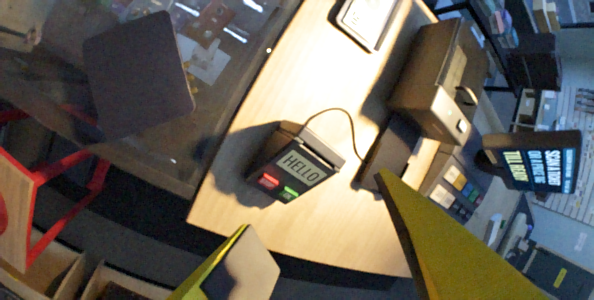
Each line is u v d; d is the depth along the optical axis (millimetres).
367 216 466
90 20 743
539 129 2093
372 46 382
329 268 1729
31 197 341
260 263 69
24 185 317
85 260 1069
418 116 367
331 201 425
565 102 1833
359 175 435
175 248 1281
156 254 1244
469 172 503
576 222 1344
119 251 1154
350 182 431
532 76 1239
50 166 427
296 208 403
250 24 1164
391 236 511
